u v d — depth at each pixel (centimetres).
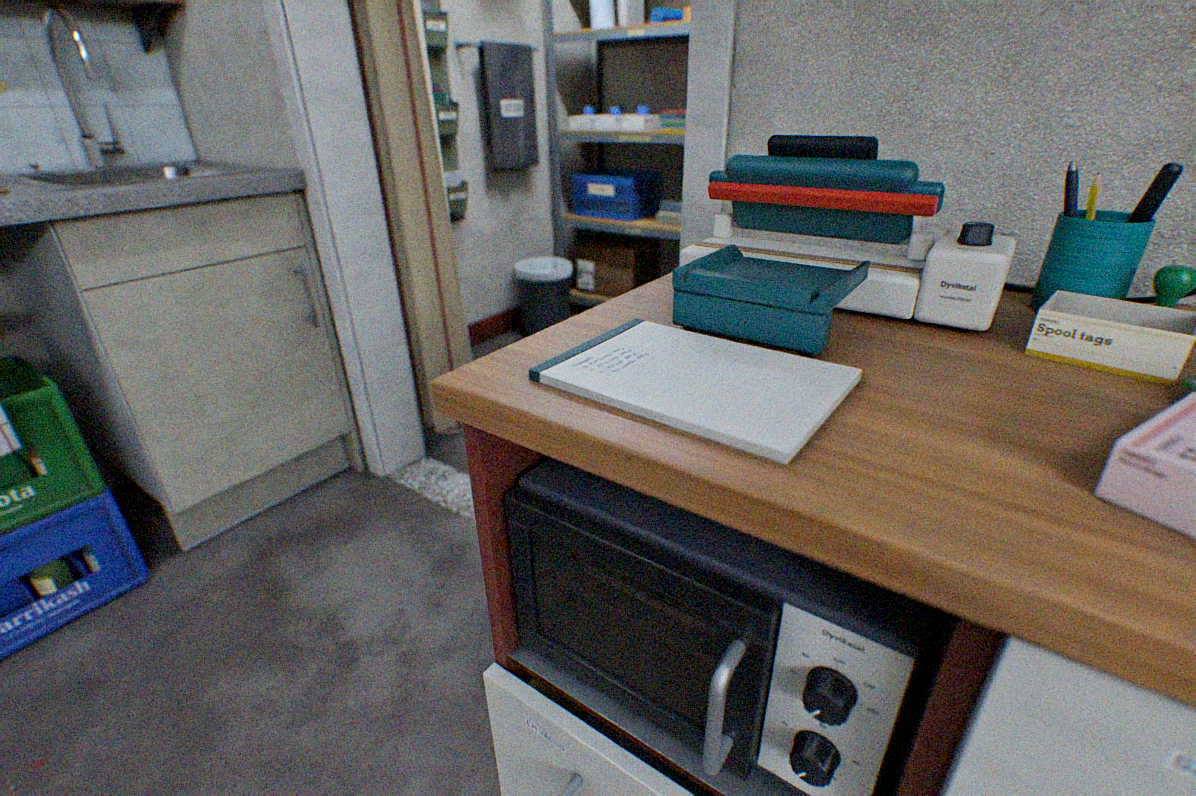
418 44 152.4
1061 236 56.1
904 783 37.7
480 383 46.3
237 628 133.0
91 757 107.1
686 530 47.5
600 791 57.5
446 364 187.2
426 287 175.2
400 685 119.4
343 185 151.1
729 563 44.1
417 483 182.1
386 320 171.7
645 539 47.6
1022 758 30.1
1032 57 63.8
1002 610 27.3
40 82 147.2
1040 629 26.6
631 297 65.9
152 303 131.4
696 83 83.9
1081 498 32.1
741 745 47.2
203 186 130.3
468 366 49.3
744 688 44.5
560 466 56.1
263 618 135.5
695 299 53.6
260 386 155.6
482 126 257.5
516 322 304.9
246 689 119.1
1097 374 46.1
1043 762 29.5
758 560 44.3
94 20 152.4
